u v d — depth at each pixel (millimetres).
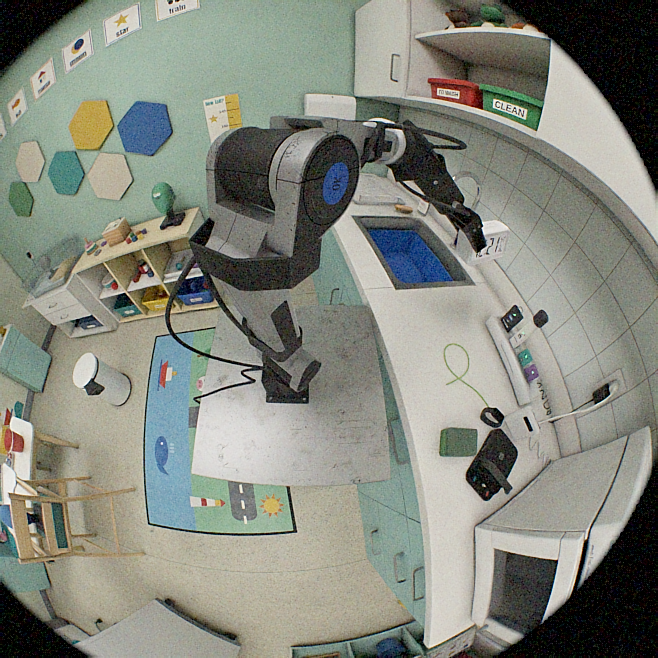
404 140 158
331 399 437
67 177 724
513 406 384
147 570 602
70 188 801
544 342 394
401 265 945
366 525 751
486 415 389
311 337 521
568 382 286
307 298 1795
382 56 371
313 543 833
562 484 126
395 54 299
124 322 1743
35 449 622
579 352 251
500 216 502
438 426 396
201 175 1112
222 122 843
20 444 522
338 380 459
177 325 1695
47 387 1319
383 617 413
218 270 137
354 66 582
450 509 282
